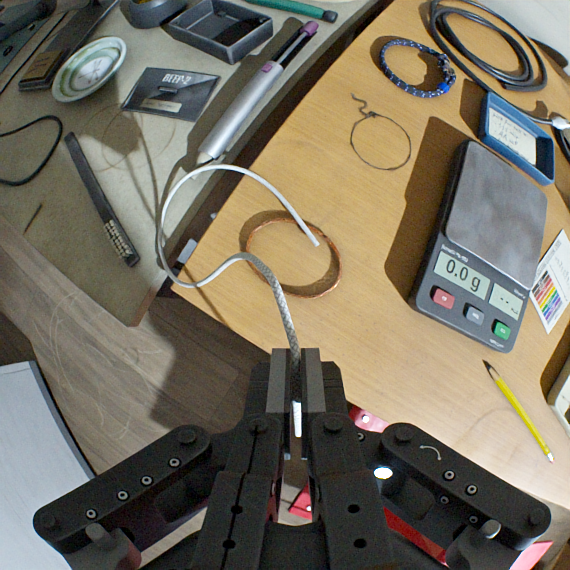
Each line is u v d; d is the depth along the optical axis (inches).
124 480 2.70
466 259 8.94
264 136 18.45
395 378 9.62
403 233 9.79
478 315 8.76
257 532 2.12
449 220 8.78
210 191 10.75
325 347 9.70
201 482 3.27
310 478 3.65
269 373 4.69
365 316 9.71
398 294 9.72
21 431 27.13
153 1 9.48
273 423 3.54
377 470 3.16
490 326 8.84
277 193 9.64
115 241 10.04
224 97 10.89
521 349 9.55
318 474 2.86
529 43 9.85
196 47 10.86
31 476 24.47
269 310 9.77
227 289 9.81
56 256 10.78
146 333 39.83
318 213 9.85
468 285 8.88
